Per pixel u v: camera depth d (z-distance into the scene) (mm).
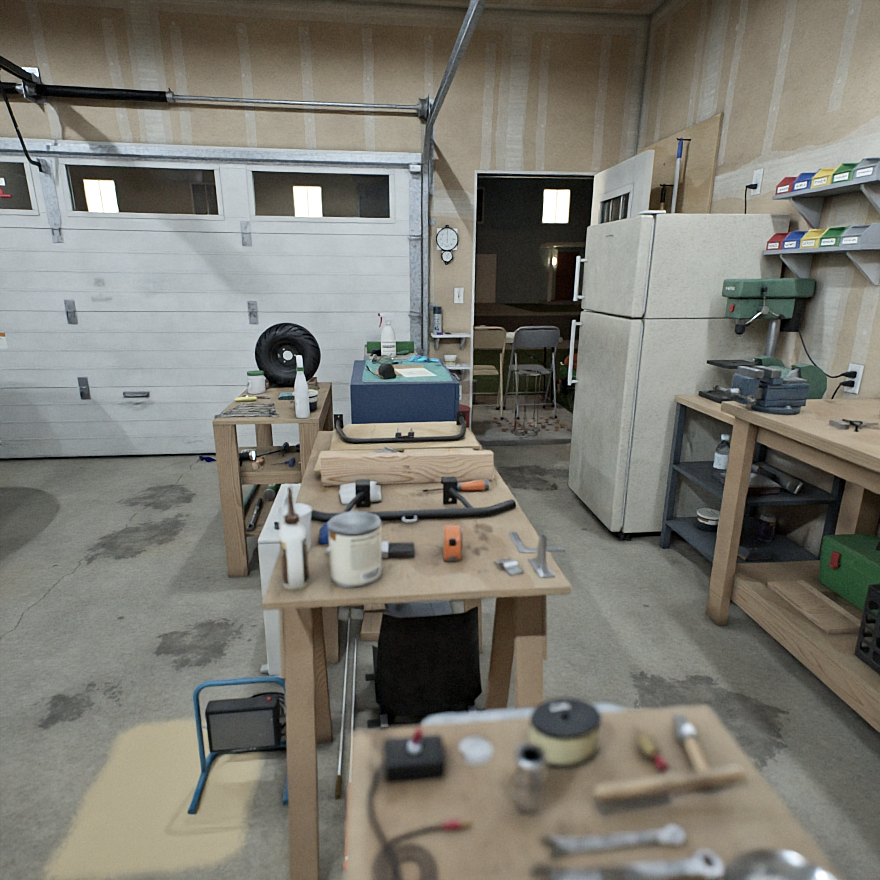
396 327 4406
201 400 4405
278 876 1394
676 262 2698
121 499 3649
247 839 1482
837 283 2493
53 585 2661
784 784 1652
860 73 2375
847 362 2449
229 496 2617
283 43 3878
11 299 4083
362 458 1743
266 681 1592
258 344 3162
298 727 1326
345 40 3910
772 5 2870
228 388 4402
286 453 2905
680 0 3685
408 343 3963
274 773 1671
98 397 4323
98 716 1886
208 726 1591
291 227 4139
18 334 4149
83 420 4353
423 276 4309
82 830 1510
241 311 4258
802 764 1720
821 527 2611
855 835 1513
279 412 2671
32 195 3921
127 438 4424
